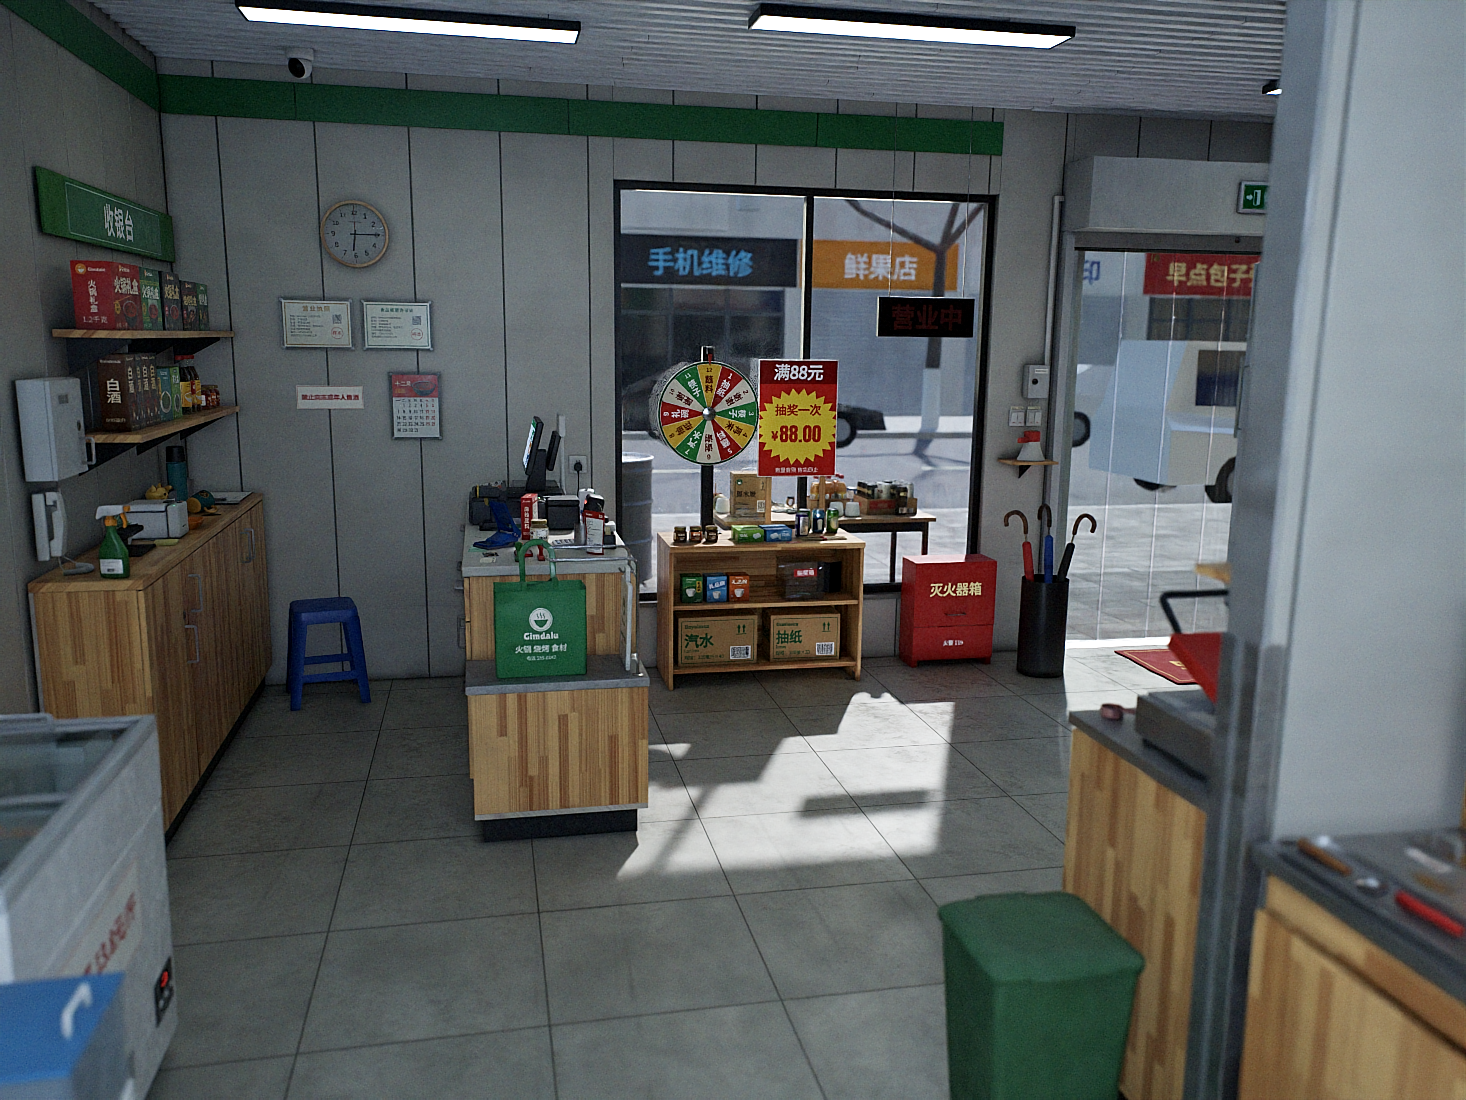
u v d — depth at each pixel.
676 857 3.934
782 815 4.290
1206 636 2.509
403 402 5.672
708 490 5.989
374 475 5.715
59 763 2.657
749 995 3.120
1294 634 2.037
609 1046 2.890
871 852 3.993
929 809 4.364
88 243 4.242
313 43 4.884
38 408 3.538
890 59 4.992
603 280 5.773
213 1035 2.923
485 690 3.915
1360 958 1.850
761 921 3.513
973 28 4.329
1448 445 2.031
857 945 3.383
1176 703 2.507
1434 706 2.125
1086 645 6.738
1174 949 2.396
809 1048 2.893
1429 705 2.122
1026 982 2.257
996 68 5.128
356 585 5.792
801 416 6.074
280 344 5.520
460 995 3.104
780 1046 2.899
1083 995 2.306
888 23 4.262
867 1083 2.762
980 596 6.233
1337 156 1.889
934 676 6.083
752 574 6.183
